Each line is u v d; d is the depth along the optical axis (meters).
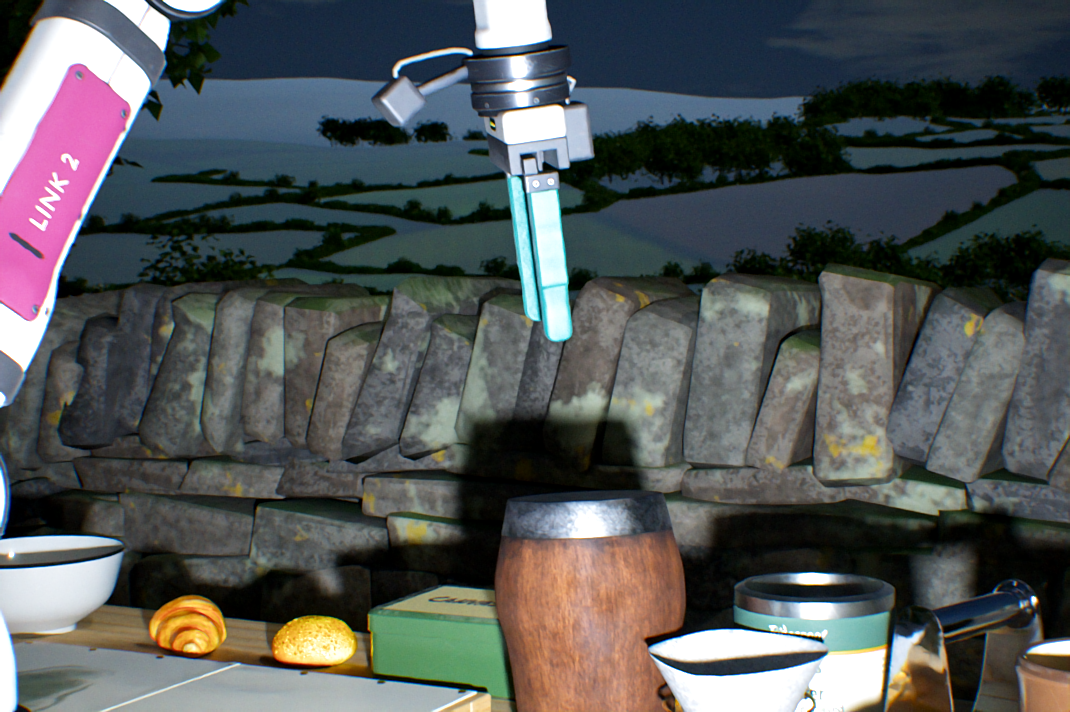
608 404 2.130
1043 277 1.861
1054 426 1.866
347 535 2.328
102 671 1.372
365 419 2.290
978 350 1.883
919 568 1.953
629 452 2.104
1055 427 1.865
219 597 2.442
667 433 2.099
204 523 2.469
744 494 2.063
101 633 1.613
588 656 1.132
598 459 2.152
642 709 1.143
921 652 1.038
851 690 1.133
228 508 2.468
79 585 1.581
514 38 1.083
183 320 2.460
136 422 2.540
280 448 2.423
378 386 2.286
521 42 1.084
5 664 0.768
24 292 0.786
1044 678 0.905
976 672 1.906
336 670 1.447
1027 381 1.875
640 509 1.153
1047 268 1.865
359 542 2.325
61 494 2.622
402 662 1.376
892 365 1.974
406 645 1.374
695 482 2.099
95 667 1.386
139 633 1.609
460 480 2.278
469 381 2.235
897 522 1.982
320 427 2.304
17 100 0.807
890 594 1.155
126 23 0.834
